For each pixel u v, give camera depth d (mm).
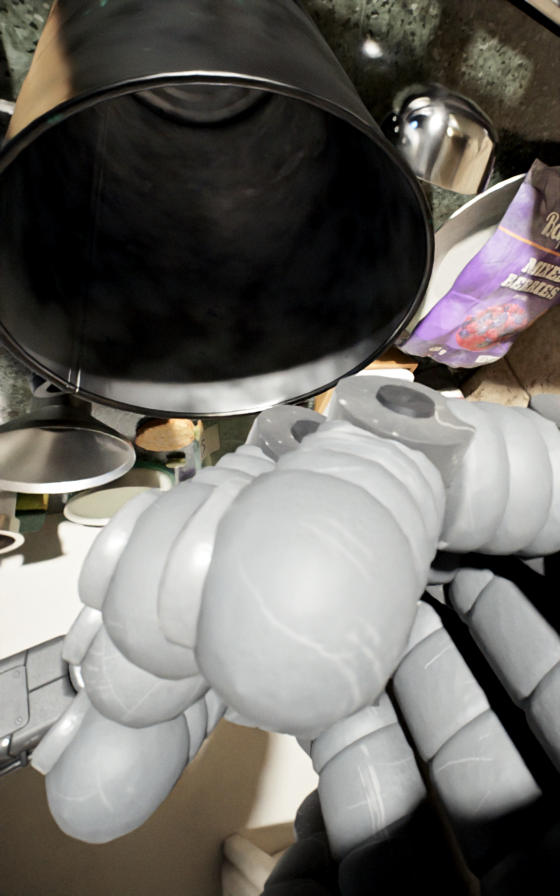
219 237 190
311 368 146
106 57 67
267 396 144
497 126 299
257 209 200
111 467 440
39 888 423
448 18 237
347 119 71
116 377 123
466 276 357
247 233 192
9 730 296
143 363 133
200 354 149
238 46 71
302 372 147
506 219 323
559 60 272
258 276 176
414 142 216
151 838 474
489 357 460
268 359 153
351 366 138
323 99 67
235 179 217
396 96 222
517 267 350
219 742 546
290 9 102
